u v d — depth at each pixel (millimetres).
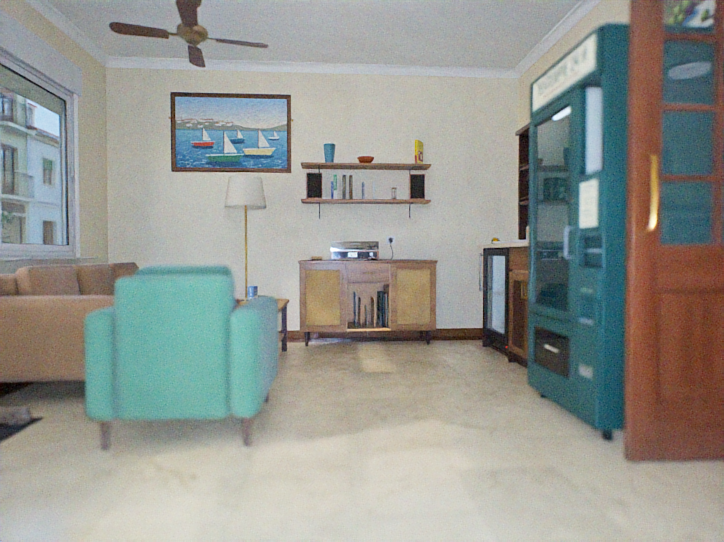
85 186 4014
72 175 3834
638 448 1815
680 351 1819
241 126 4472
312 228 4551
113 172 4406
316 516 1460
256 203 4142
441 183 4630
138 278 1918
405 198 4608
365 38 3959
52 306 2501
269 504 1530
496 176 4668
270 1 3379
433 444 2012
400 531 1380
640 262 1798
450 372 3240
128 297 1897
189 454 1914
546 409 2464
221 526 1406
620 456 1890
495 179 4668
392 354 3824
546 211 2677
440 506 1517
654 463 1827
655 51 1781
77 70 3870
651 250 1799
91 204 4113
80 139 3936
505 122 4661
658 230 1803
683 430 1824
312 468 1787
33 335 2496
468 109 4632
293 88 4506
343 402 2585
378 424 2249
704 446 1830
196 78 4439
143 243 4441
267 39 3975
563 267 2692
